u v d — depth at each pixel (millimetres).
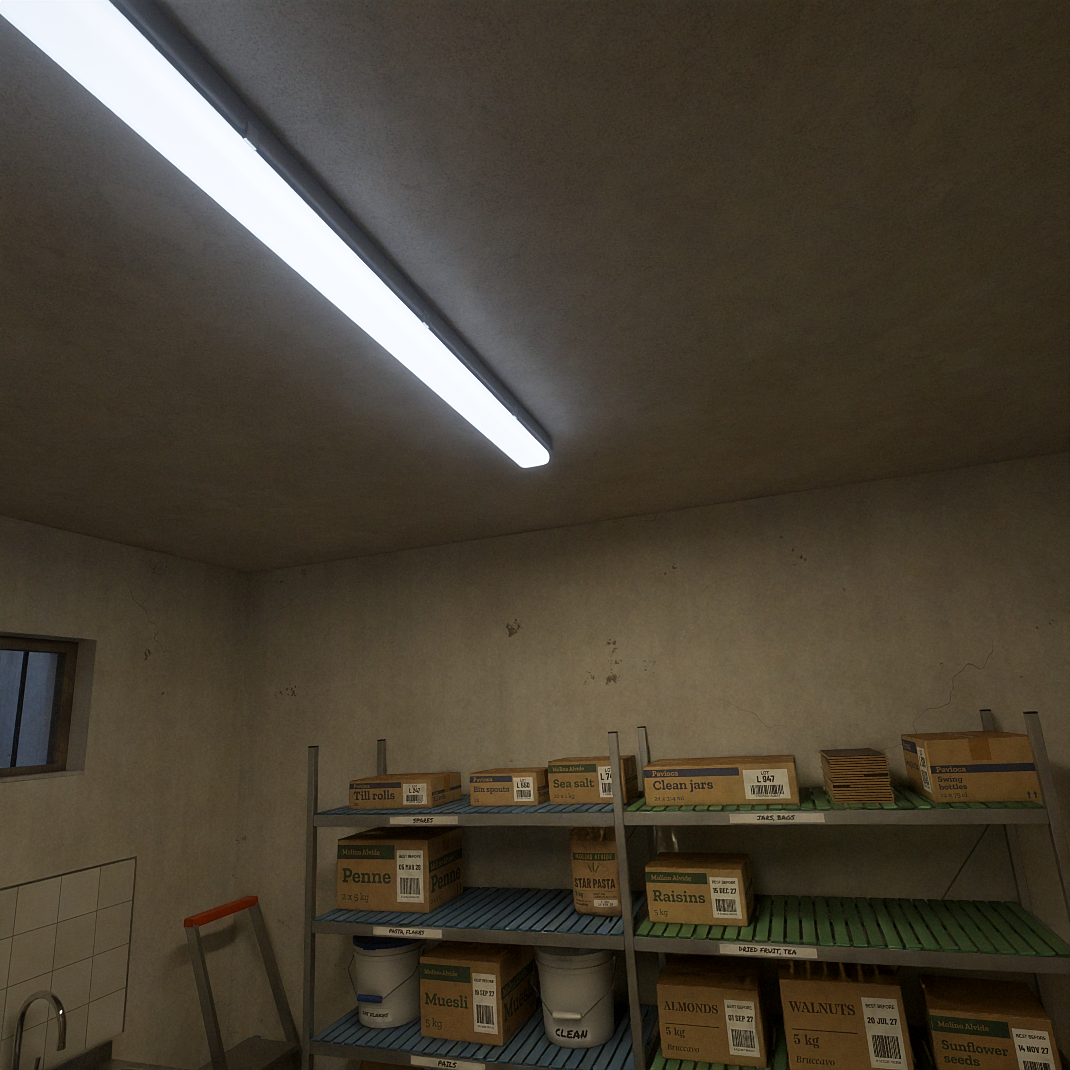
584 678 2819
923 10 819
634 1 789
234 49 818
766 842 2470
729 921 2096
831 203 1129
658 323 1452
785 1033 1979
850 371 1715
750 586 2671
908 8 815
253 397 1672
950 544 2466
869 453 2302
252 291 1269
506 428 1721
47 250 1133
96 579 2731
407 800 2506
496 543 3082
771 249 1235
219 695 3241
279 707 3294
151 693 2897
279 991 2851
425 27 805
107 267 1182
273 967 2879
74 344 1405
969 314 1486
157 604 2984
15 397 1605
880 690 2446
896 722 2409
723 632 2670
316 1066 2866
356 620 3248
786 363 1656
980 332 1564
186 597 3136
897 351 1629
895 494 2562
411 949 2476
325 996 2915
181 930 2880
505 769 2585
